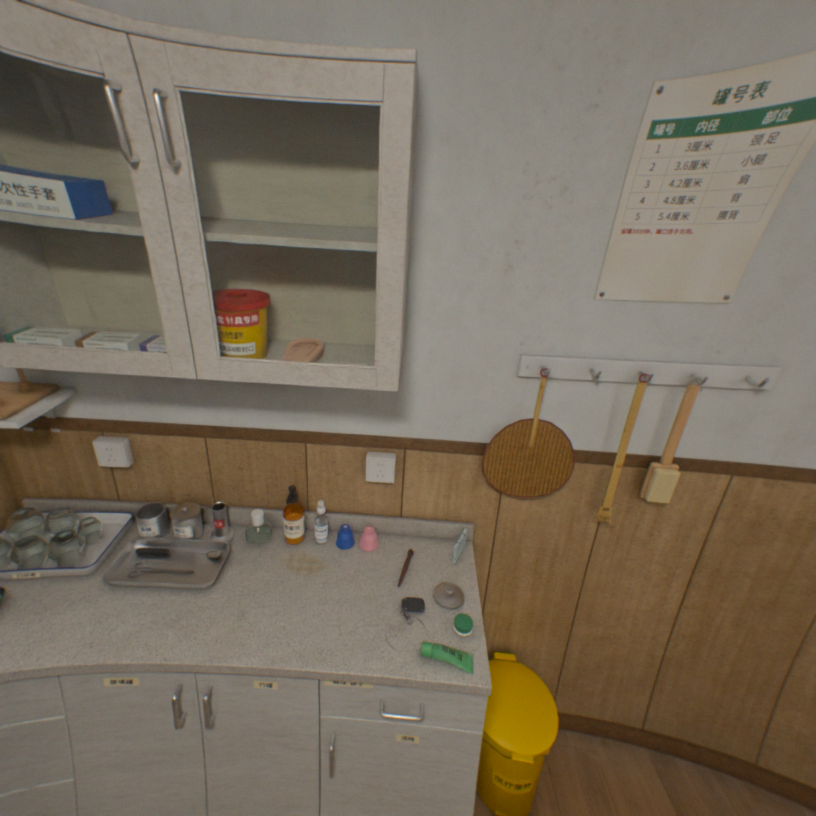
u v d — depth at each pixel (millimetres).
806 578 1505
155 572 1379
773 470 1359
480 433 1378
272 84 821
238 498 1533
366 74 805
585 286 1180
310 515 1523
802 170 1067
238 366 1050
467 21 980
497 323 1233
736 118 1027
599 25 976
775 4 973
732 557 1498
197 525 1478
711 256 1133
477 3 970
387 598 1320
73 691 1222
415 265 1182
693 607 1594
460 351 1272
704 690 1740
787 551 1471
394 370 1029
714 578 1538
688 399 1243
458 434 1384
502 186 1096
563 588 1606
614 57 994
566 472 1367
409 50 789
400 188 873
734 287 1160
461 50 998
